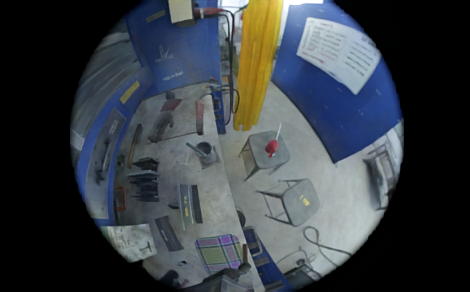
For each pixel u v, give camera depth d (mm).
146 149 364
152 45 304
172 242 163
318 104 1397
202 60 547
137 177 256
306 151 1386
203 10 169
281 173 1195
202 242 190
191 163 351
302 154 1355
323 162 1270
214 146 391
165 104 504
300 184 573
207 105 537
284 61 1824
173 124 432
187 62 521
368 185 828
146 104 563
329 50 712
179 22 179
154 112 507
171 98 561
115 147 192
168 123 437
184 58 487
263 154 706
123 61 182
